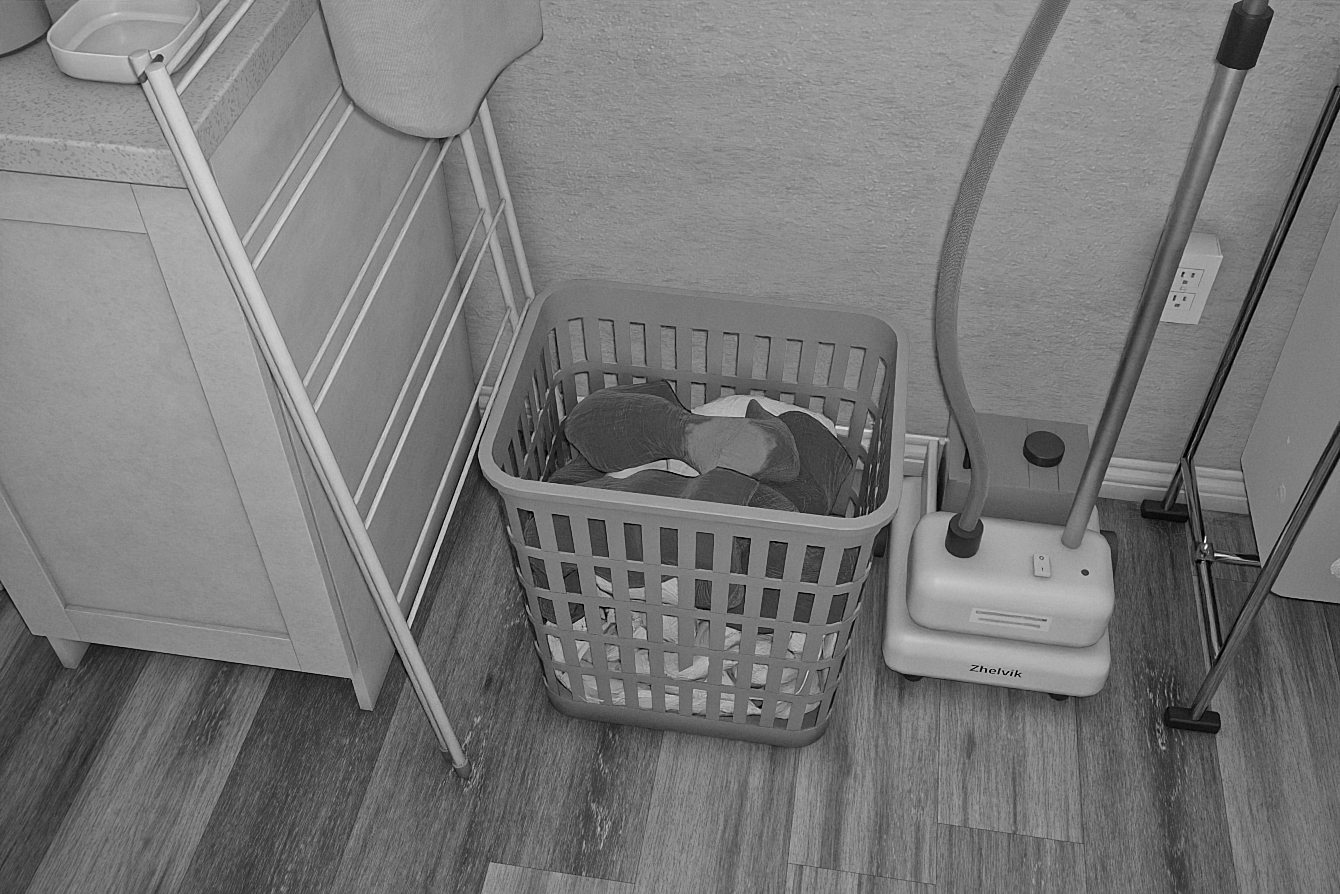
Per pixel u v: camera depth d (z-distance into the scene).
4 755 1.740
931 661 1.748
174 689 1.813
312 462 1.340
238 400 1.348
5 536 1.591
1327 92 1.549
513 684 1.822
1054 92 1.603
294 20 1.288
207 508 1.501
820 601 1.491
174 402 1.378
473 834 1.666
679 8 1.600
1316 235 1.688
